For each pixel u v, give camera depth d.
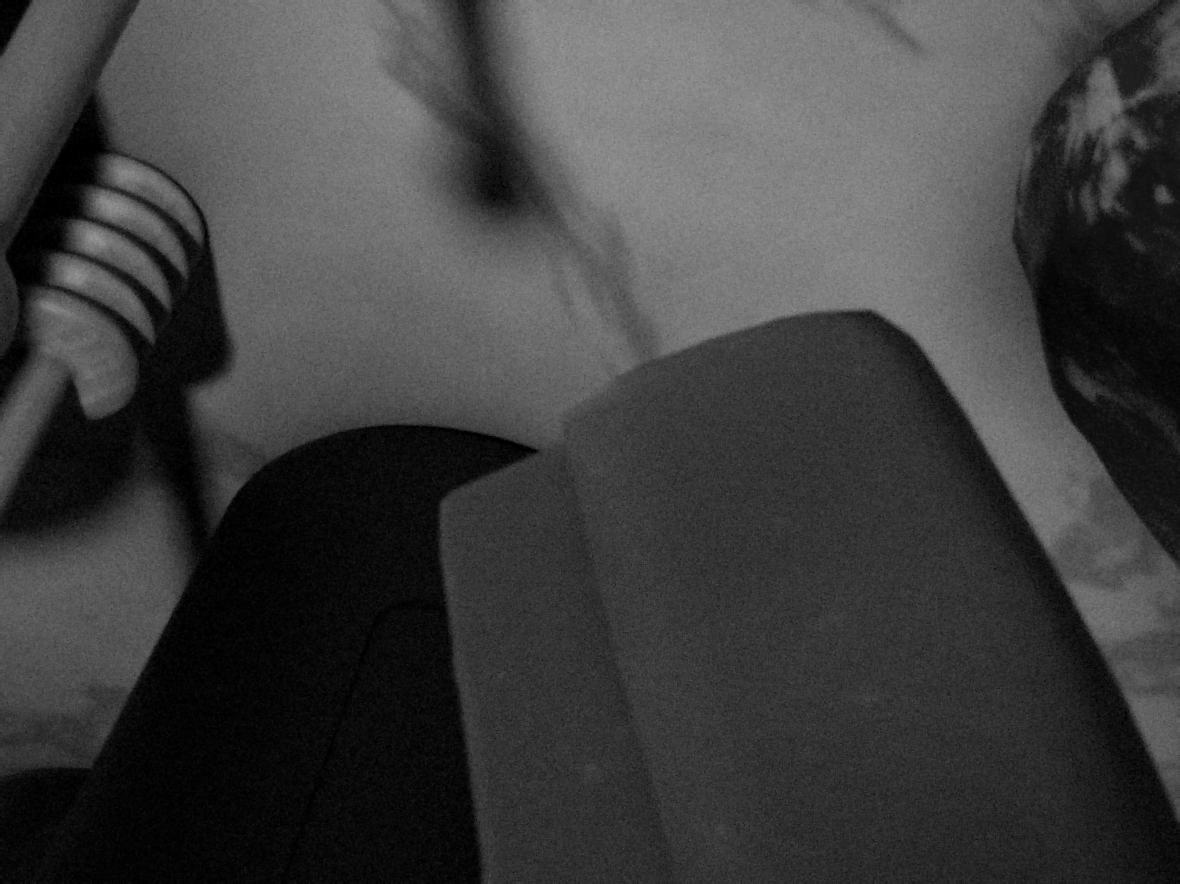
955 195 0.288
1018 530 0.050
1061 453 0.314
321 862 0.289
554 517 0.055
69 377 0.304
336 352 0.333
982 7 0.269
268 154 0.309
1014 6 0.268
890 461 0.052
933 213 0.291
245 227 0.320
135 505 0.367
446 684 0.308
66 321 0.299
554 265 0.311
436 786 0.299
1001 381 0.308
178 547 0.372
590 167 0.298
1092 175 0.262
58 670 0.403
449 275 0.317
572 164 0.299
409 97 0.297
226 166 0.313
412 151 0.303
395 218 0.312
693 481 0.053
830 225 0.296
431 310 0.322
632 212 0.302
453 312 0.322
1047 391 0.307
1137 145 0.257
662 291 0.310
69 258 0.303
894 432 0.053
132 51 0.302
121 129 0.312
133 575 0.379
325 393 0.339
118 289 0.304
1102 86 0.262
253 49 0.297
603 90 0.289
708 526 0.051
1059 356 0.279
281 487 0.335
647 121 0.291
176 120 0.309
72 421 0.356
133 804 0.301
